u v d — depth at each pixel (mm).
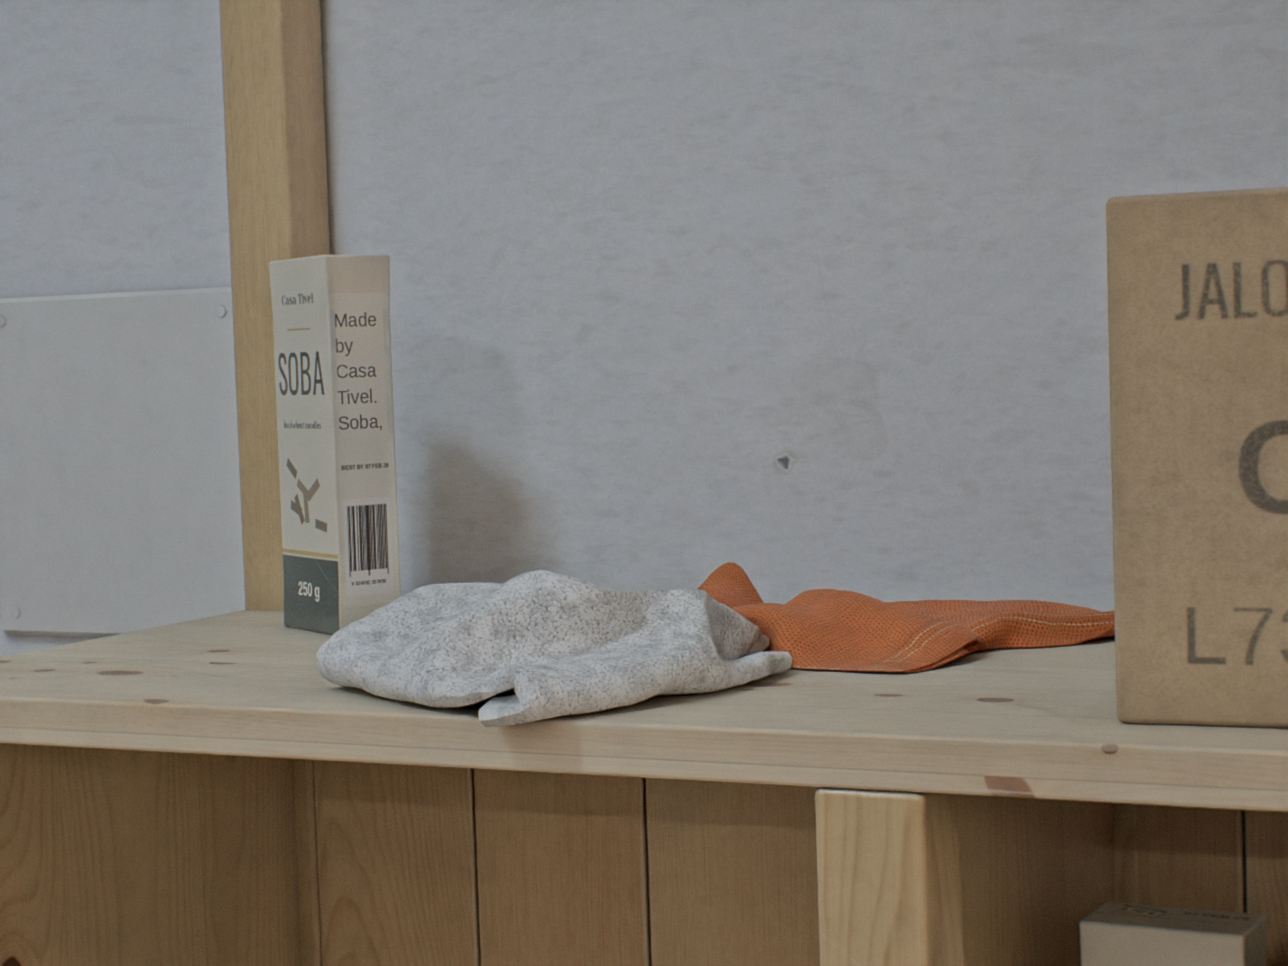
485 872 1351
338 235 1420
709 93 1309
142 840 1272
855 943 893
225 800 1341
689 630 1000
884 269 1271
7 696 1066
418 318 1400
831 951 897
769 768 903
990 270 1246
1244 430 861
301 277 1264
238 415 1404
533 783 1333
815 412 1294
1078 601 1237
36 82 1511
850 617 1107
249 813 1362
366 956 1390
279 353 1295
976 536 1259
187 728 1021
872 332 1277
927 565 1272
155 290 1481
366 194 1410
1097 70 1214
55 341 1509
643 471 1342
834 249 1283
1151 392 873
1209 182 1193
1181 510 871
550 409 1365
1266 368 857
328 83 1416
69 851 1217
